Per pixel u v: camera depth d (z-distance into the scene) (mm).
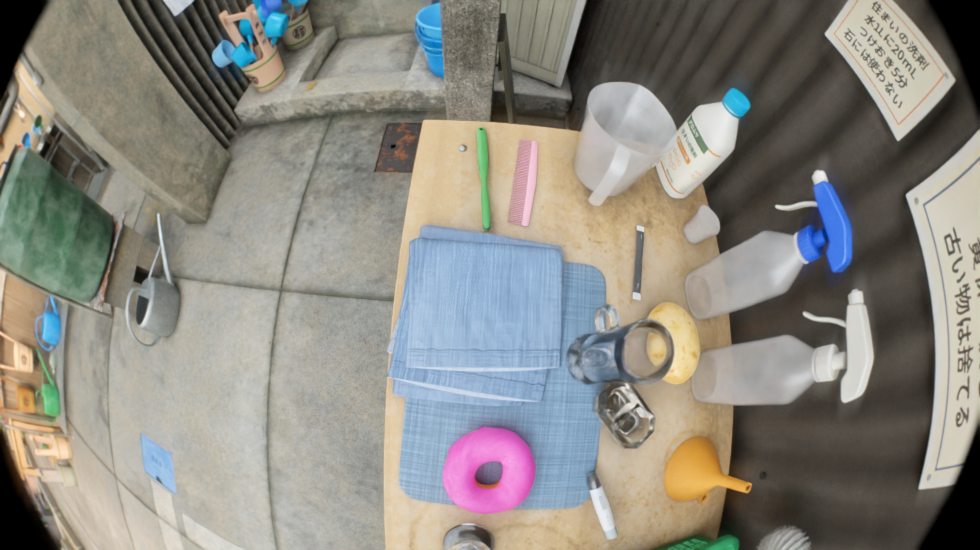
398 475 311
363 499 884
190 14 662
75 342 806
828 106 188
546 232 417
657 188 455
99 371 814
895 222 119
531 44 1166
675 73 524
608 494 312
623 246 418
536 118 1443
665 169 439
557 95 1310
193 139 978
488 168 444
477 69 762
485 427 316
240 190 1243
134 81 508
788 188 280
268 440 917
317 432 951
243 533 740
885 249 134
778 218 312
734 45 338
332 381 1017
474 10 583
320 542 795
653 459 327
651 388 358
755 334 346
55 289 360
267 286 1108
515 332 354
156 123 715
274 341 1046
